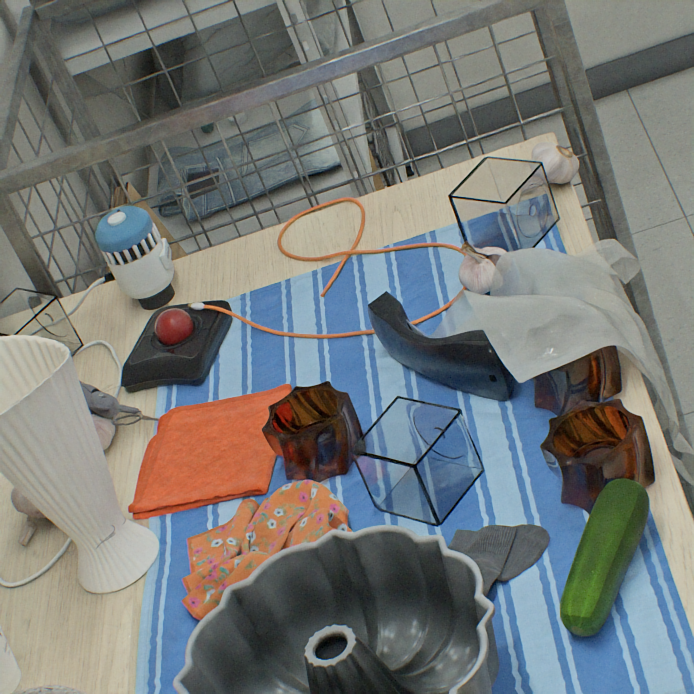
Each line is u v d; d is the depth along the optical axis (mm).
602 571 1321
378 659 1302
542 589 1383
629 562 1348
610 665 1293
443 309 1752
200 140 3148
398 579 1384
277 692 1377
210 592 1499
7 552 1683
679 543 1372
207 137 3148
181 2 2630
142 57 3491
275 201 2857
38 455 1463
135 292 1936
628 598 1342
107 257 1922
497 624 1369
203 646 1341
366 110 3462
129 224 1895
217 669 1351
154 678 1459
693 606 1313
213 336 1825
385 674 1296
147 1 2685
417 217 1925
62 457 1477
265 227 2803
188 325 1837
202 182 2930
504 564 1416
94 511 1532
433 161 3874
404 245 1884
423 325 1746
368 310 1713
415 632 1380
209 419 1728
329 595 1396
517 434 1552
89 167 2712
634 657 1291
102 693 1468
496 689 1314
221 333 1842
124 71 3281
